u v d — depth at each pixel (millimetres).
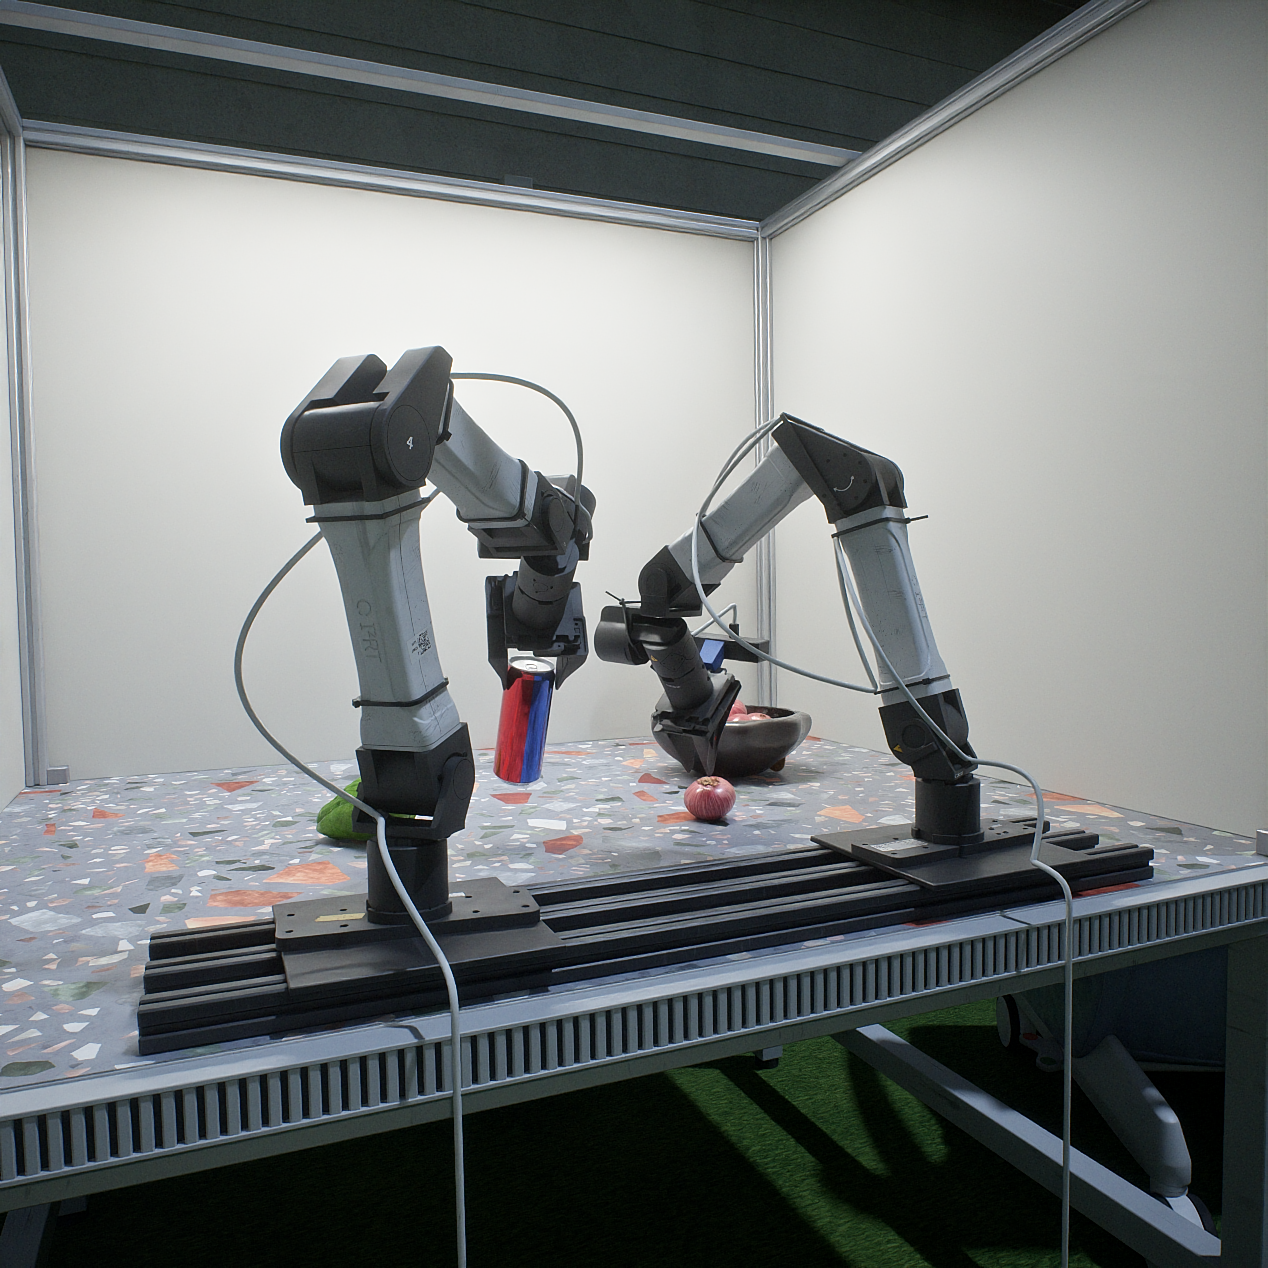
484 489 859
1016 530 1470
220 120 2395
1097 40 1305
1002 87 1448
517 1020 701
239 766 1732
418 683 761
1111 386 1306
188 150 1644
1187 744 1221
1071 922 860
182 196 1664
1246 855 1075
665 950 791
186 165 1662
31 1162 585
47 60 2249
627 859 1106
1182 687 1225
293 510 1751
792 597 2042
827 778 1554
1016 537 1471
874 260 1757
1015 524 1471
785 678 2077
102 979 777
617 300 1972
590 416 1959
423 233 1821
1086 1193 1309
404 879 760
